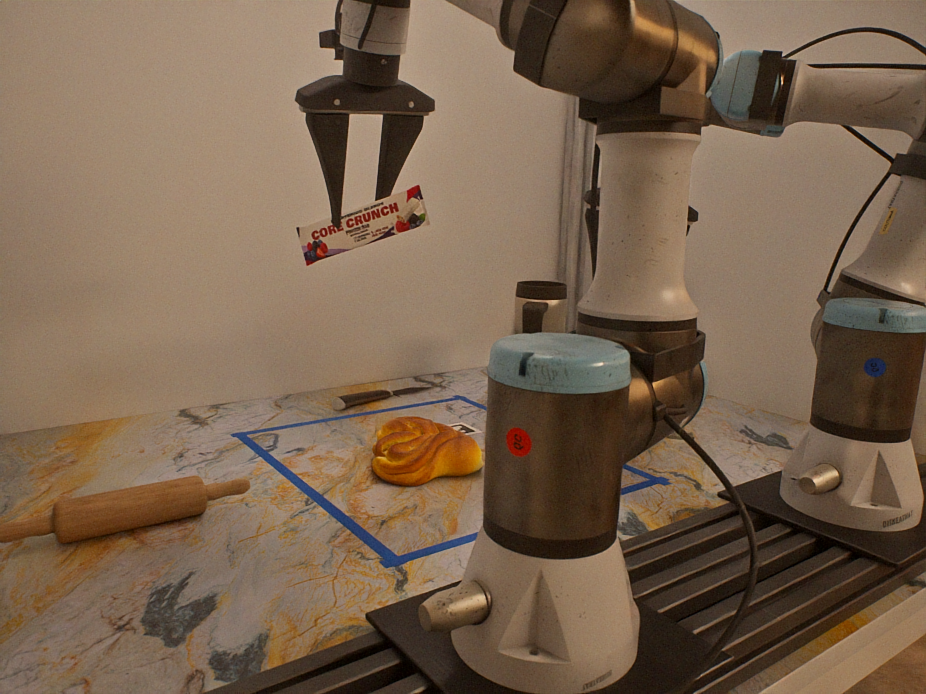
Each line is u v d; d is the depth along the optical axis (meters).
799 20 1.123
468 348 1.453
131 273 1.064
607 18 0.410
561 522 0.445
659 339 0.521
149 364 1.103
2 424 1.005
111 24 0.990
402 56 1.250
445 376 1.398
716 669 0.481
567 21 0.419
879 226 0.790
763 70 0.689
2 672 0.524
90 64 0.985
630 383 0.479
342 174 0.750
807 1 1.110
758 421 1.176
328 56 1.174
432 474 0.879
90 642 0.561
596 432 0.437
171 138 1.061
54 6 0.949
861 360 0.681
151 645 0.559
